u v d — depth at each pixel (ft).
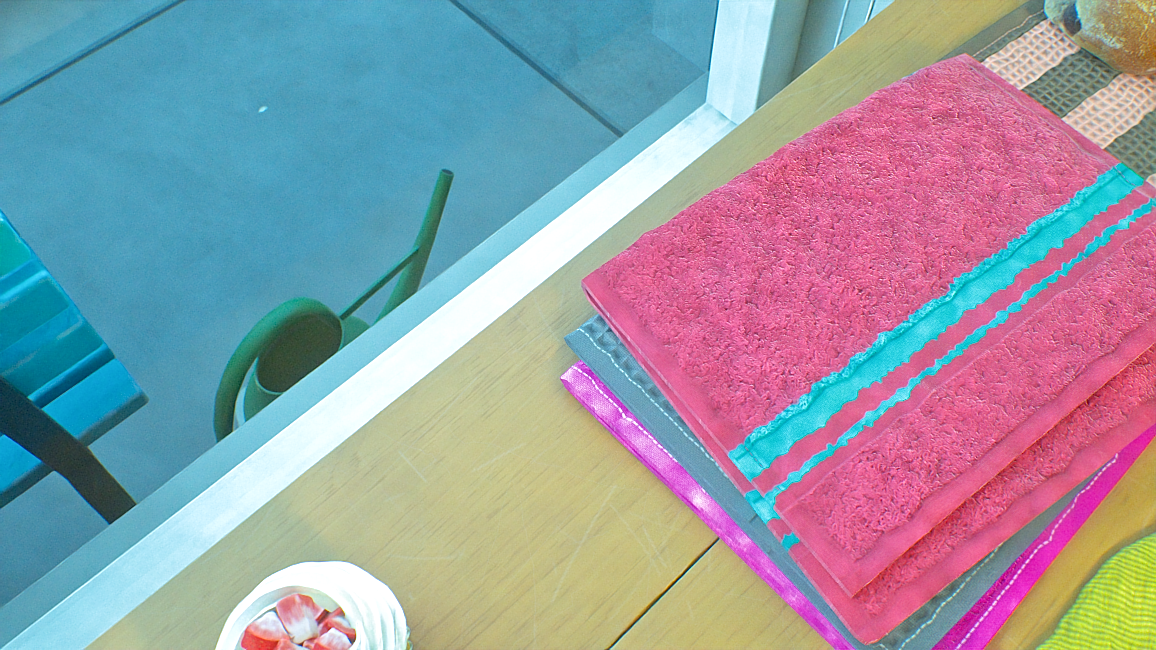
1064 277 1.438
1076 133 1.584
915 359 1.373
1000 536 1.259
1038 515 1.295
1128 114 1.681
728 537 1.314
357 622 1.129
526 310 1.510
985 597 1.266
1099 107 1.690
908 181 1.530
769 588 1.293
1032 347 1.380
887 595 1.231
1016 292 1.426
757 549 1.293
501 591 1.295
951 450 1.304
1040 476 1.299
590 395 1.408
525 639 1.263
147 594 2.394
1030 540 1.279
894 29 1.803
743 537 1.301
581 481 1.370
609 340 1.436
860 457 1.301
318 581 1.162
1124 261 1.451
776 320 1.406
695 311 1.417
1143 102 1.694
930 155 1.555
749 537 1.300
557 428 1.411
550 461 1.386
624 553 1.318
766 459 1.310
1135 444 1.366
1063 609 1.275
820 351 1.381
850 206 1.507
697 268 1.452
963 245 1.468
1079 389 1.347
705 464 1.337
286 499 1.362
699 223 1.487
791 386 1.354
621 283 1.446
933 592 1.229
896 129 1.583
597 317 1.460
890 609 1.223
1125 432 1.334
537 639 1.263
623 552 1.319
